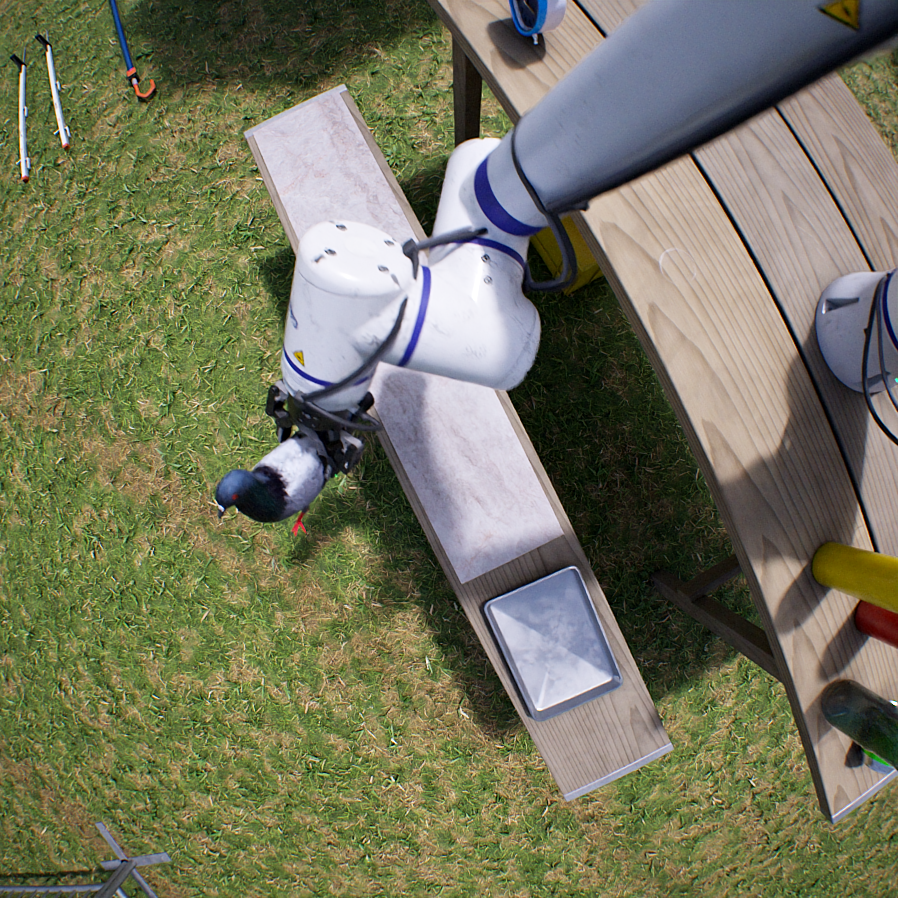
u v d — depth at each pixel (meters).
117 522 1.310
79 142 1.367
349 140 0.890
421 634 1.295
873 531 0.569
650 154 0.213
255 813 1.270
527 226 0.357
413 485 0.862
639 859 1.258
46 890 1.096
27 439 1.322
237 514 1.308
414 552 1.302
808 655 0.562
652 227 0.586
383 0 1.381
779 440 0.574
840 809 0.550
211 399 1.324
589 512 1.305
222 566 1.304
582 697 0.829
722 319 0.581
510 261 0.389
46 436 1.322
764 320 0.581
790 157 0.591
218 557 1.305
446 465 0.863
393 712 1.285
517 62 0.598
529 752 1.278
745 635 0.804
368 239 0.348
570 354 1.324
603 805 1.268
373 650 1.293
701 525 1.288
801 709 0.560
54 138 1.370
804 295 0.582
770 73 0.154
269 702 1.287
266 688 1.289
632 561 1.301
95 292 1.341
